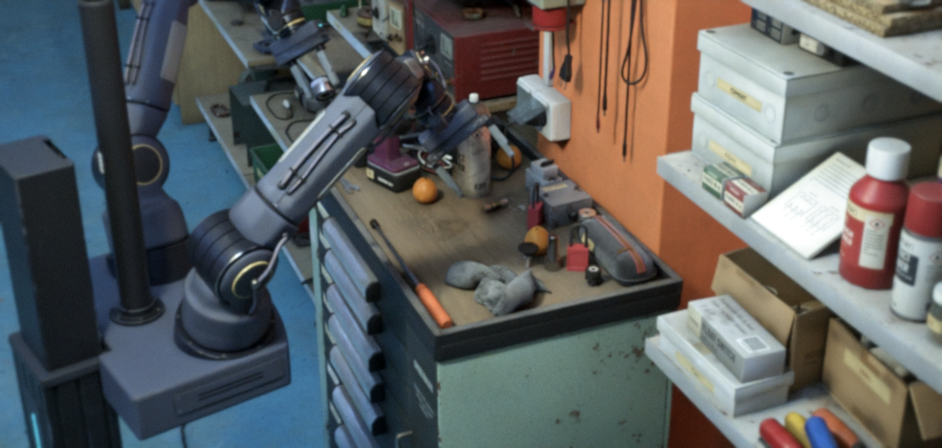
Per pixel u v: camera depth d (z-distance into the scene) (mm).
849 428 1784
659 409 2340
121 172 1982
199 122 5392
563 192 2478
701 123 1877
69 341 1986
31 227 1882
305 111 4259
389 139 2586
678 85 2251
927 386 1717
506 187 2612
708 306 1940
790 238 1656
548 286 2252
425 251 2369
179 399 1942
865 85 1728
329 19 3493
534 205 2421
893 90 1753
